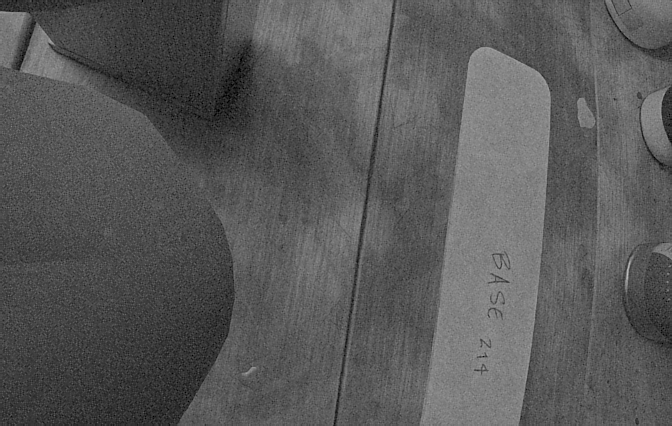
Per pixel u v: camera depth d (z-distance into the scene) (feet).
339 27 0.681
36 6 0.225
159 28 0.373
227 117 0.592
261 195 0.594
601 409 0.780
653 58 1.025
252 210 0.586
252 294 0.570
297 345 0.582
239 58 0.587
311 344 0.589
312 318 0.595
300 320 0.588
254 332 0.563
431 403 0.637
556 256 0.783
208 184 0.569
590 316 0.799
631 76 0.978
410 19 0.736
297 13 0.656
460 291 0.685
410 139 0.700
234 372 0.547
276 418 0.557
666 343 0.878
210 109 0.540
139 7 0.345
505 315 0.711
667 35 0.959
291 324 0.583
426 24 0.748
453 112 0.741
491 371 0.685
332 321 0.605
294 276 0.594
